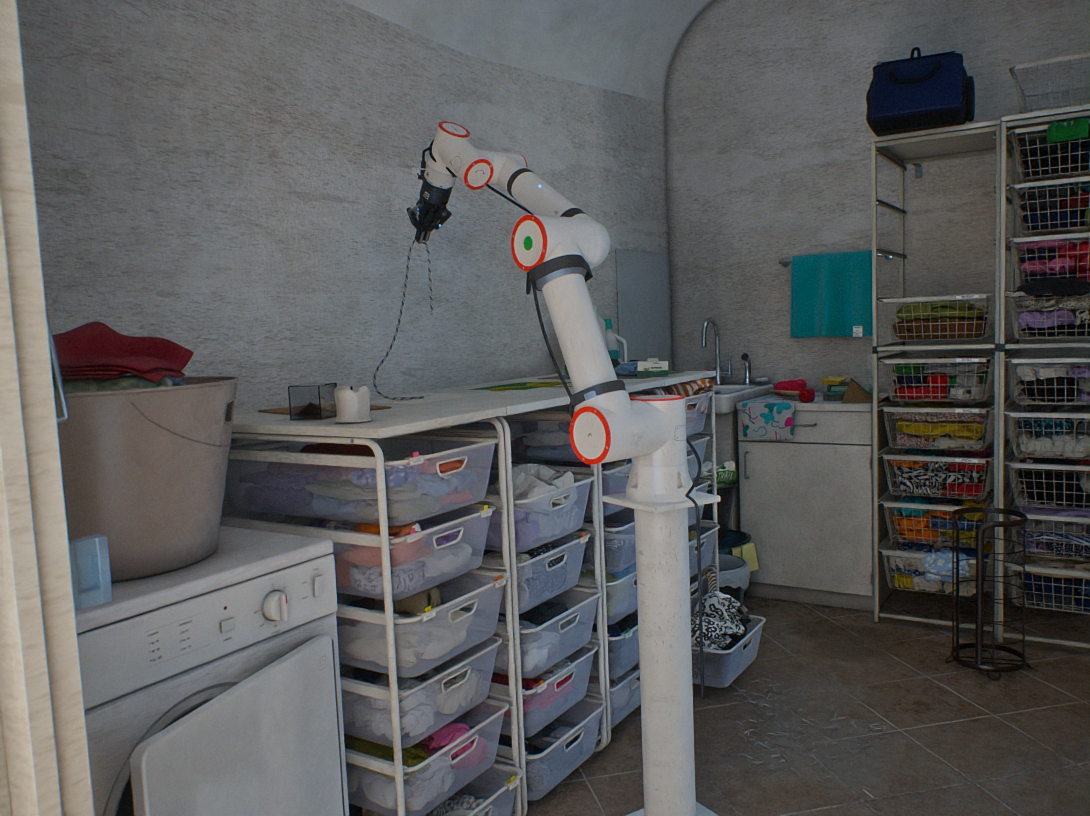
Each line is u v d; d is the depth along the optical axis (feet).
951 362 10.851
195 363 7.262
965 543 11.264
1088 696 9.204
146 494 4.572
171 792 4.003
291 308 8.096
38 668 2.414
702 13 14.129
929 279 12.776
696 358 14.792
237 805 4.433
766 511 12.539
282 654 5.088
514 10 10.729
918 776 7.767
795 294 13.517
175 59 7.063
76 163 6.408
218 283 7.435
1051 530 10.533
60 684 2.505
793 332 13.593
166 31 6.993
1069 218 10.151
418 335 9.572
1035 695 9.280
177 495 4.705
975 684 9.614
